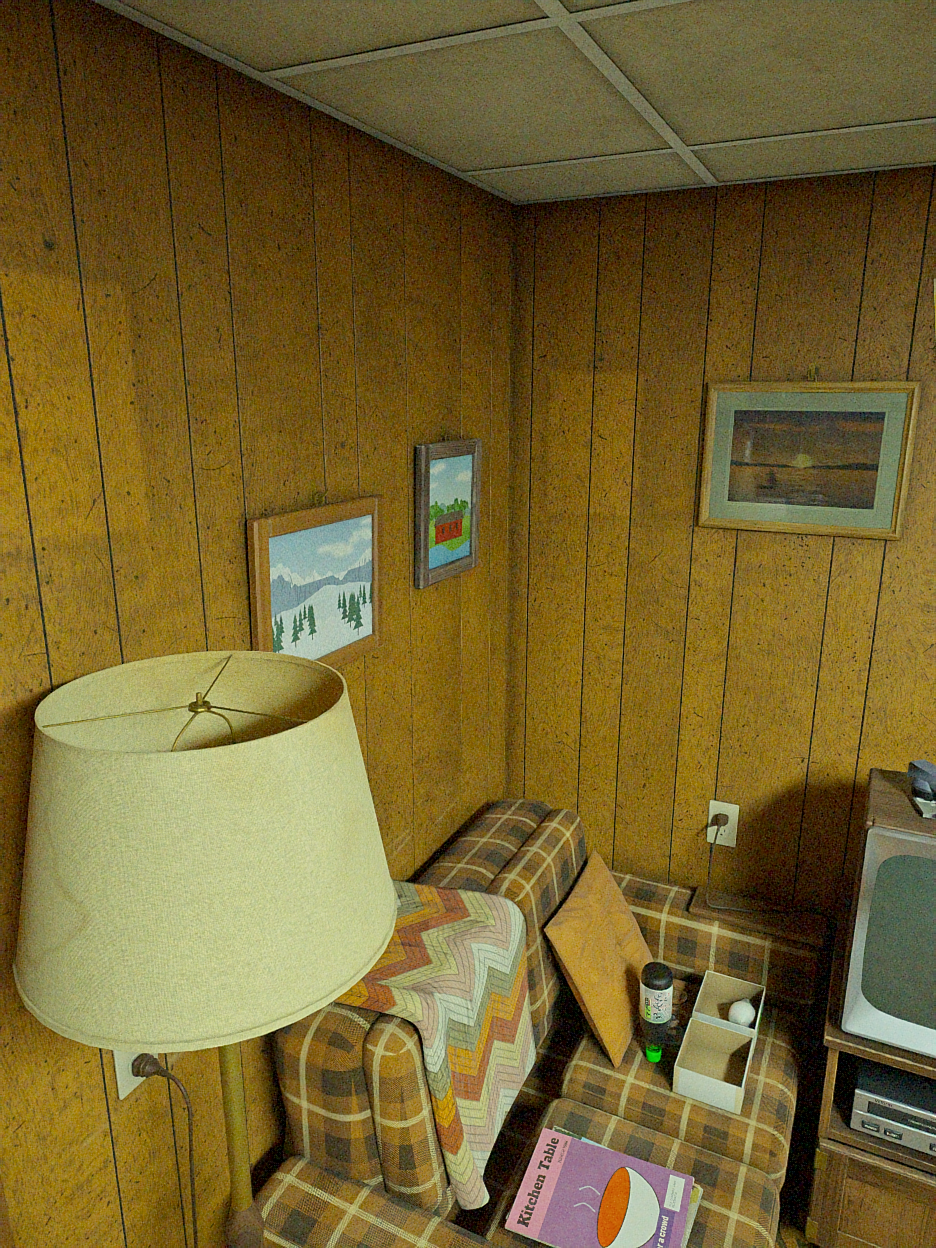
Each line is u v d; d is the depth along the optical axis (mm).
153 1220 1261
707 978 1964
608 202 1889
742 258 1798
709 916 2010
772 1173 1574
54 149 922
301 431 1360
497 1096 1539
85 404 994
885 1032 1554
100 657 1055
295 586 1369
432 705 1888
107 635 1061
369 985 1376
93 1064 1122
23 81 882
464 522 1897
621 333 1943
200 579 1196
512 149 1531
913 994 1523
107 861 743
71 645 1015
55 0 903
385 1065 1306
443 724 1949
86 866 750
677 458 1953
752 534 1920
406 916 1613
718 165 1636
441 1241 1249
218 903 752
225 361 1190
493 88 1221
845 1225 1680
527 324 2033
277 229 1255
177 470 1134
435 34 1036
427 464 1687
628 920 1924
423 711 1853
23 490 935
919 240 1655
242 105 1163
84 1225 1140
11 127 876
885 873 1501
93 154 965
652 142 1485
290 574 1353
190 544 1171
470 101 1277
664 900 2085
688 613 2026
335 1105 1334
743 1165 1544
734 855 2118
